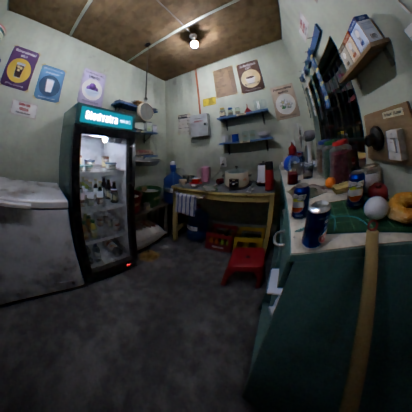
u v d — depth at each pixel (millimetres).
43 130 996
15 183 547
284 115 1215
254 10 1064
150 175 1813
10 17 787
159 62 2010
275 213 936
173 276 586
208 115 1826
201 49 1718
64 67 1272
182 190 1363
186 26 1350
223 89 1803
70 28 1259
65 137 938
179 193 1286
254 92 1514
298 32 776
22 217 354
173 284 486
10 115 778
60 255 383
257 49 1580
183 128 2076
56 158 1021
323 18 358
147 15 1220
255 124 1421
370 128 148
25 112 895
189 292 382
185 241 1149
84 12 1092
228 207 1315
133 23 1308
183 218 1626
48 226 445
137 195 1364
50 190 677
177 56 1873
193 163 1814
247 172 1117
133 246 777
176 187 1396
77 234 547
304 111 1065
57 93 1171
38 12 947
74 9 1042
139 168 1711
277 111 1280
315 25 452
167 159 2118
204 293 350
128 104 1595
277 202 977
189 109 2095
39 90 1032
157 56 1870
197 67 2136
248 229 950
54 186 776
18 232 282
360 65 166
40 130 974
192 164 1819
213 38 1512
